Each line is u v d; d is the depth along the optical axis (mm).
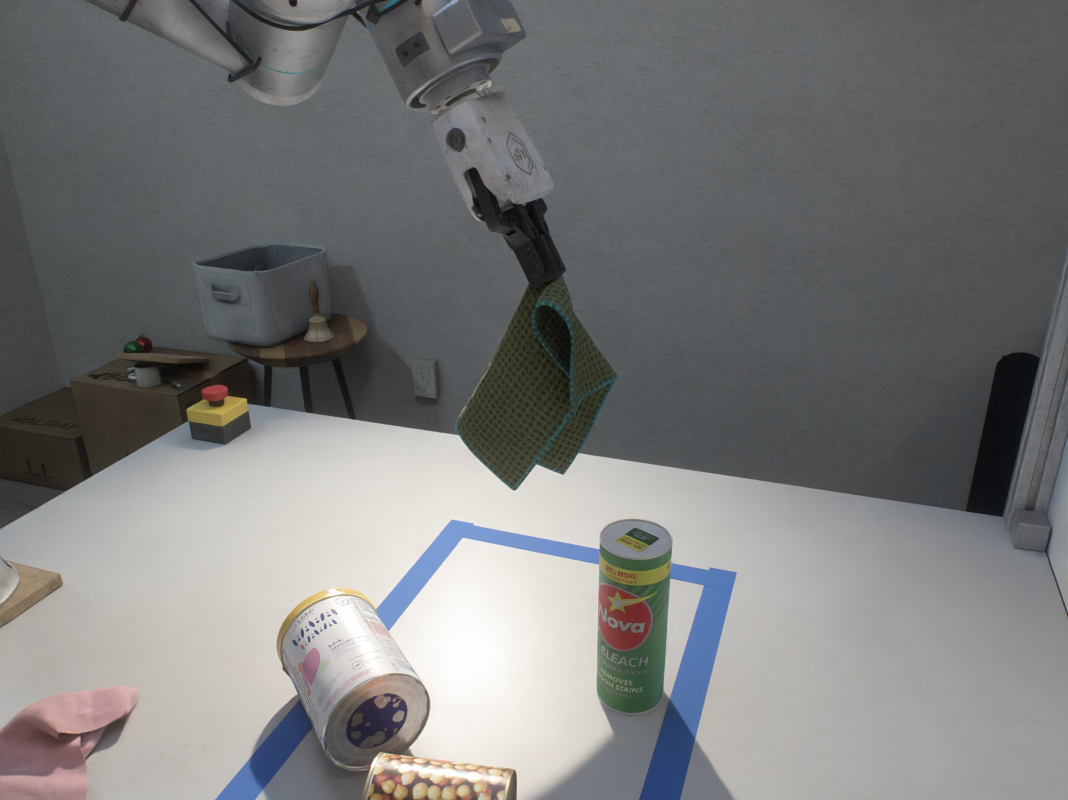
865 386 2135
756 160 2021
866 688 847
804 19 1878
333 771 760
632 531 790
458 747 784
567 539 1104
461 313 2439
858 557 1058
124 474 1285
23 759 762
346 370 2650
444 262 2396
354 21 2221
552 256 786
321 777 754
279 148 2435
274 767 765
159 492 1233
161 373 2607
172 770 764
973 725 800
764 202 2050
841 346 2117
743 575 1026
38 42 2573
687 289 2193
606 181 2158
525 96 2146
